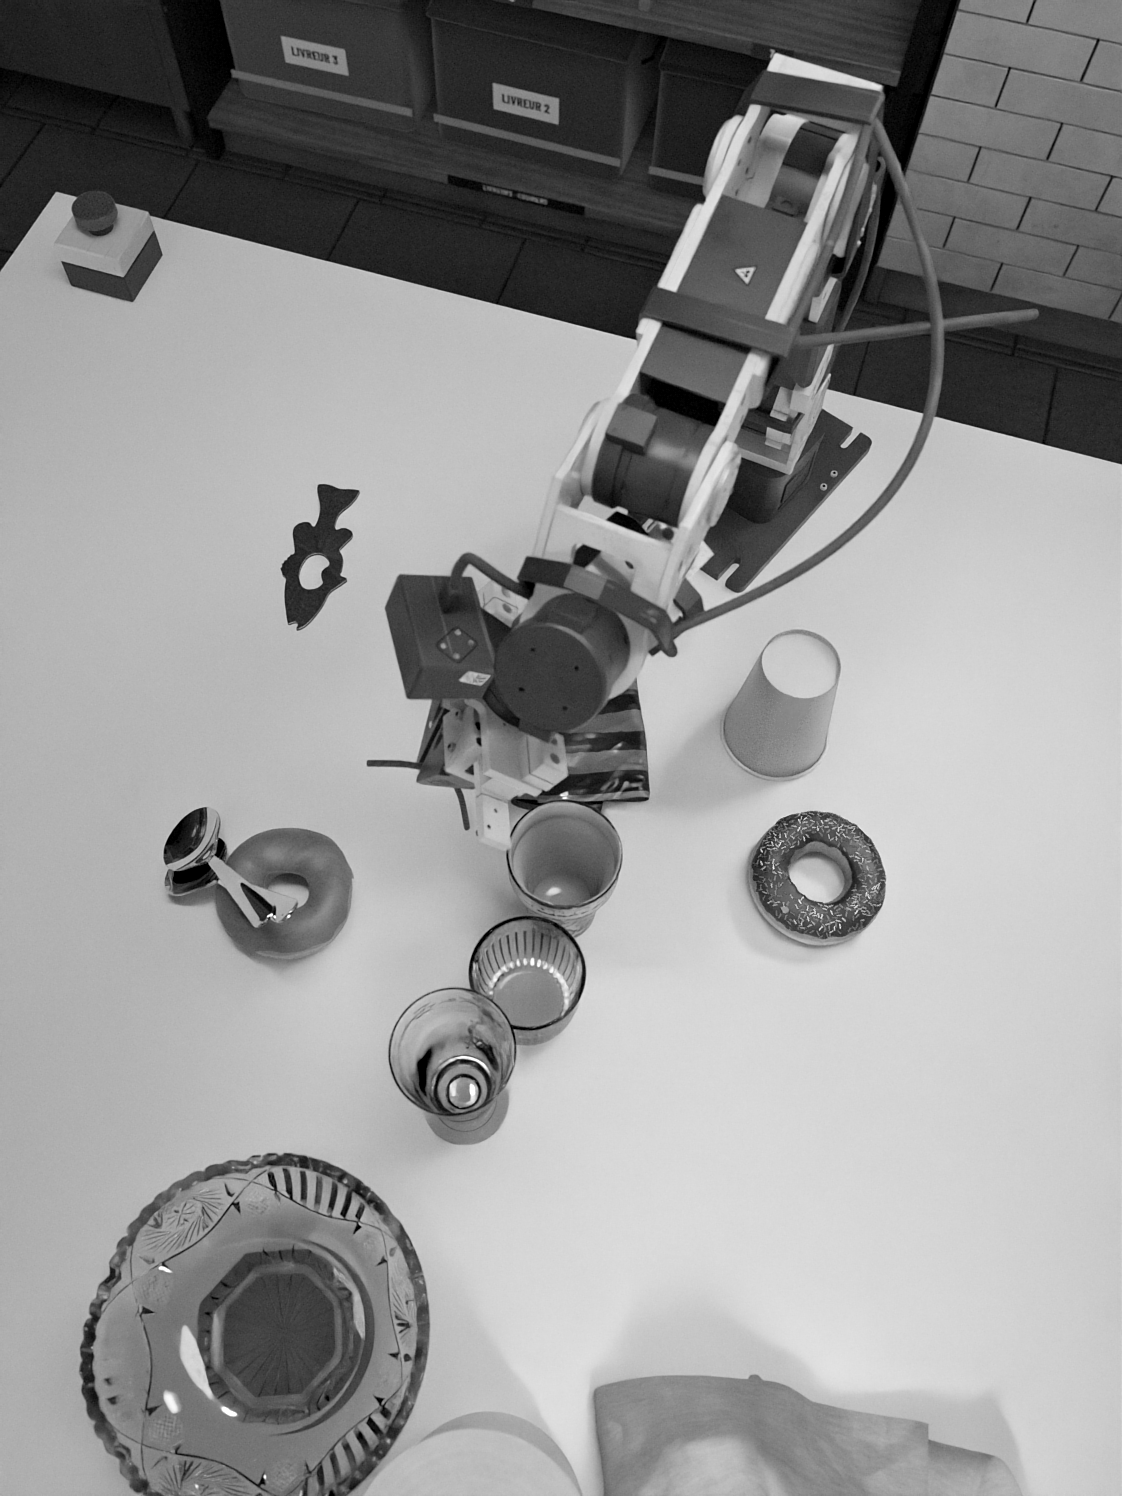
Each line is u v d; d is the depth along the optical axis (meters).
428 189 2.386
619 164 2.242
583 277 2.321
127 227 1.208
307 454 1.161
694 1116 0.910
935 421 1.185
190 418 1.178
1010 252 2.082
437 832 1.002
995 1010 0.945
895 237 2.131
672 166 2.215
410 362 1.209
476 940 0.964
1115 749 1.040
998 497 1.148
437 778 0.806
